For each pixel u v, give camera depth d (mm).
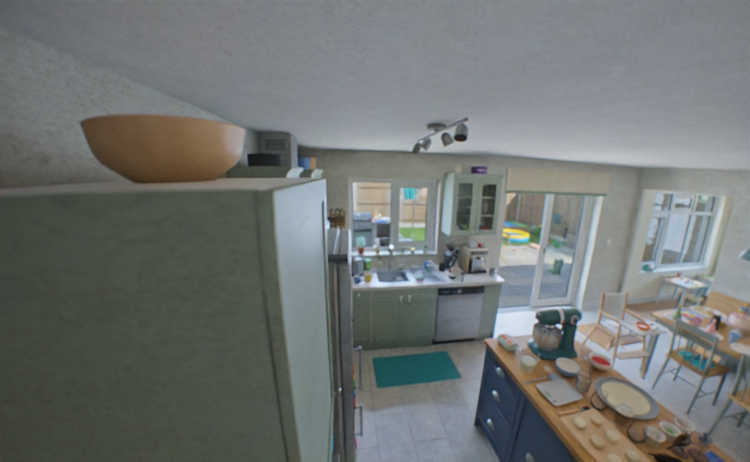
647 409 1313
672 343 2390
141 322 264
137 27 425
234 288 271
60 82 475
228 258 263
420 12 425
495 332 3661
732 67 478
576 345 1932
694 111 819
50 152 468
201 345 280
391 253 3560
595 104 885
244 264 267
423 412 2369
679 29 386
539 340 1801
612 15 381
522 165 3545
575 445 1157
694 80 575
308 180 610
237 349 288
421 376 2817
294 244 391
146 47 505
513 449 1657
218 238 257
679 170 3332
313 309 580
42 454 280
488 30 471
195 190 244
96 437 286
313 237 603
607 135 1457
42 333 247
